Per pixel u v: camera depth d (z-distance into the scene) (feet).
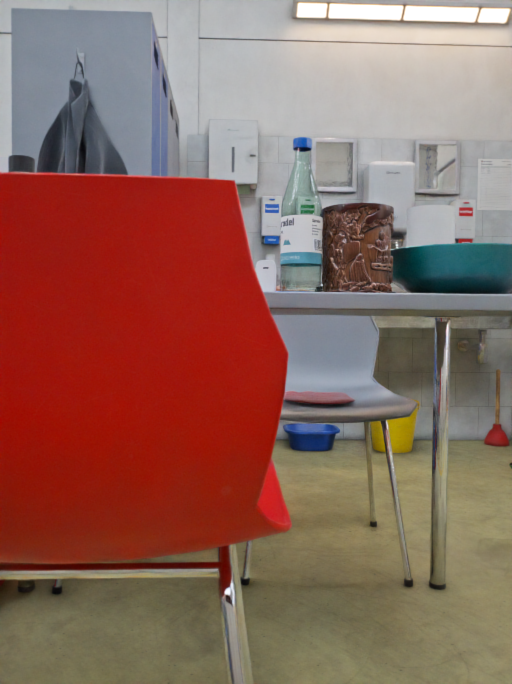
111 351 1.651
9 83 11.351
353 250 3.223
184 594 5.039
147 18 7.236
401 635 4.412
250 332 1.727
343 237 3.241
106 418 1.677
